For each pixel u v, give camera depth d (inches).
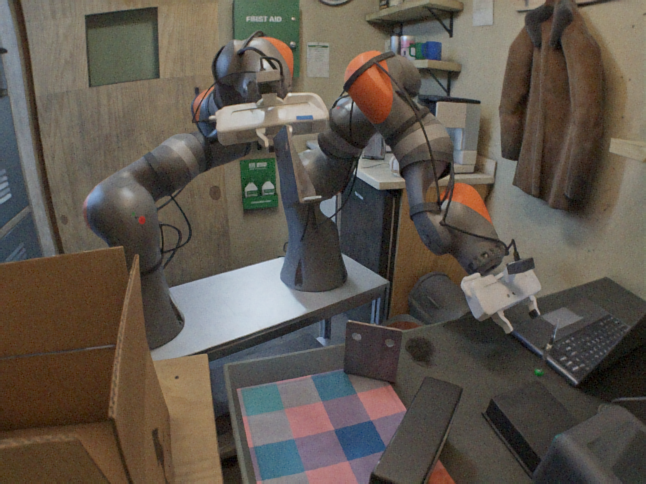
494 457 20.38
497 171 61.52
